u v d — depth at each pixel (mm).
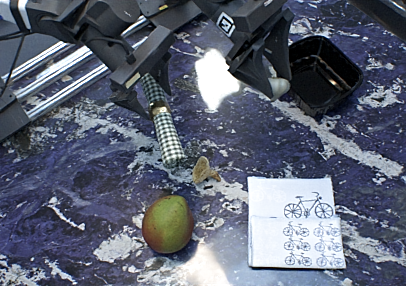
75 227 943
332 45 1035
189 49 1152
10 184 1006
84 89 1119
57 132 1063
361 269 851
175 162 790
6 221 963
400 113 1008
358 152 970
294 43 1046
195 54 1142
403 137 978
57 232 941
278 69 736
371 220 895
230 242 898
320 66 1084
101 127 1059
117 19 669
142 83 863
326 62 1085
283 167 968
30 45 2442
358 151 971
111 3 663
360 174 945
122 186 979
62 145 1044
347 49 1108
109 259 903
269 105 1048
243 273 867
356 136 989
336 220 880
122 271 889
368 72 1069
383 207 906
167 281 872
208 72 1111
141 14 1227
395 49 1095
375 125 998
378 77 1060
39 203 977
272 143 999
